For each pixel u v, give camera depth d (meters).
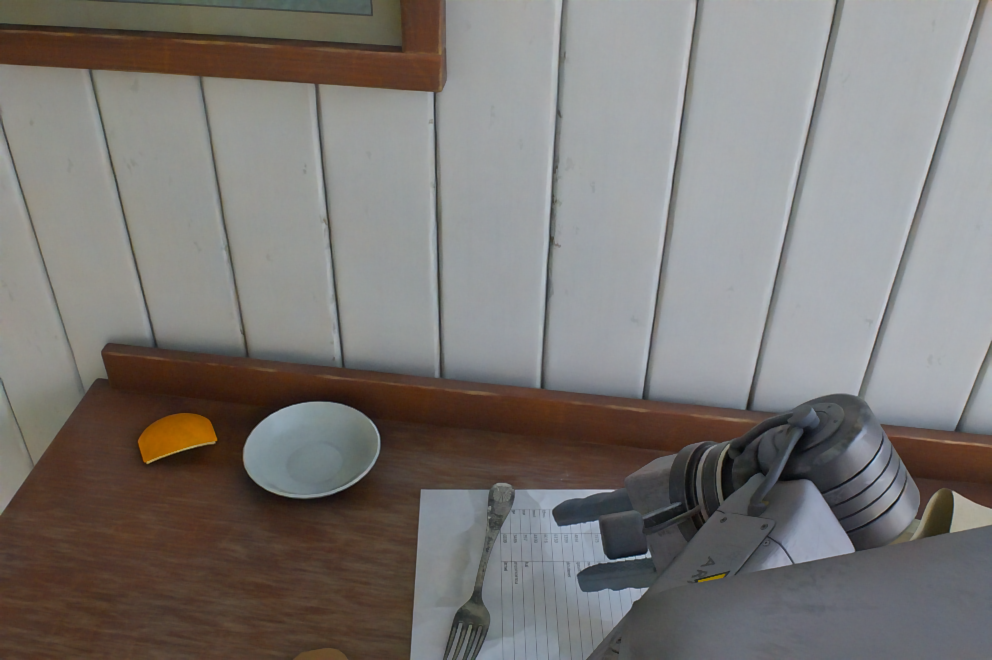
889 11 0.622
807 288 0.757
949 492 0.707
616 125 0.698
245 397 0.875
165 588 0.719
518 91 0.693
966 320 0.754
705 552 0.516
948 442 0.793
